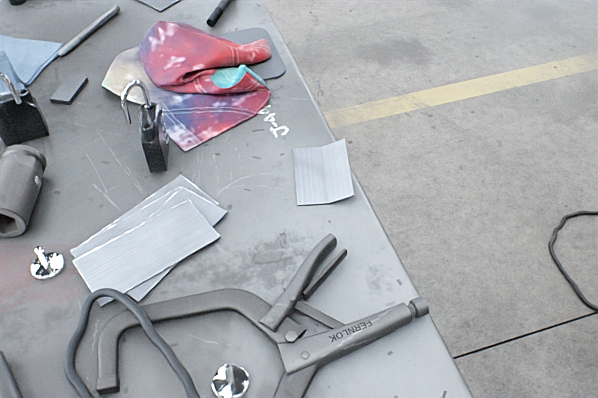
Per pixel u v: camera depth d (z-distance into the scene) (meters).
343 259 0.573
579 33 2.344
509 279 1.571
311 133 0.696
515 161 1.869
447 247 1.646
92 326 0.528
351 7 2.504
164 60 0.749
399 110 2.045
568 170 1.838
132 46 0.824
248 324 0.527
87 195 0.635
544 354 1.425
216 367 0.500
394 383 0.488
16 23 0.869
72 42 0.816
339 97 2.099
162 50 0.756
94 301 0.532
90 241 0.586
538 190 1.784
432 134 1.960
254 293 0.548
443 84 2.139
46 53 0.811
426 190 1.792
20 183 0.593
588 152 1.890
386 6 2.505
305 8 2.505
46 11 0.890
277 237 0.592
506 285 1.559
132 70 0.768
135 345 0.515
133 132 0.702
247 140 0.690
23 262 0.577
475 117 2.014
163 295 0.549
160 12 0.883
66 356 0.501
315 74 2.192
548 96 2.083
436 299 1.534
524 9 2.471
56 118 0.722
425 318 0.528
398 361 0.501
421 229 1.690
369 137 1.955
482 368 1.404
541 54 2.253
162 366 0.501
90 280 0.553
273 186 0.640
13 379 0.482
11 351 0.513
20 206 0.580
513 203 1.751
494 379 1.385
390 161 1.878
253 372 0.496
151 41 0.760
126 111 0.606
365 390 0.484
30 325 0.530
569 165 1.853
